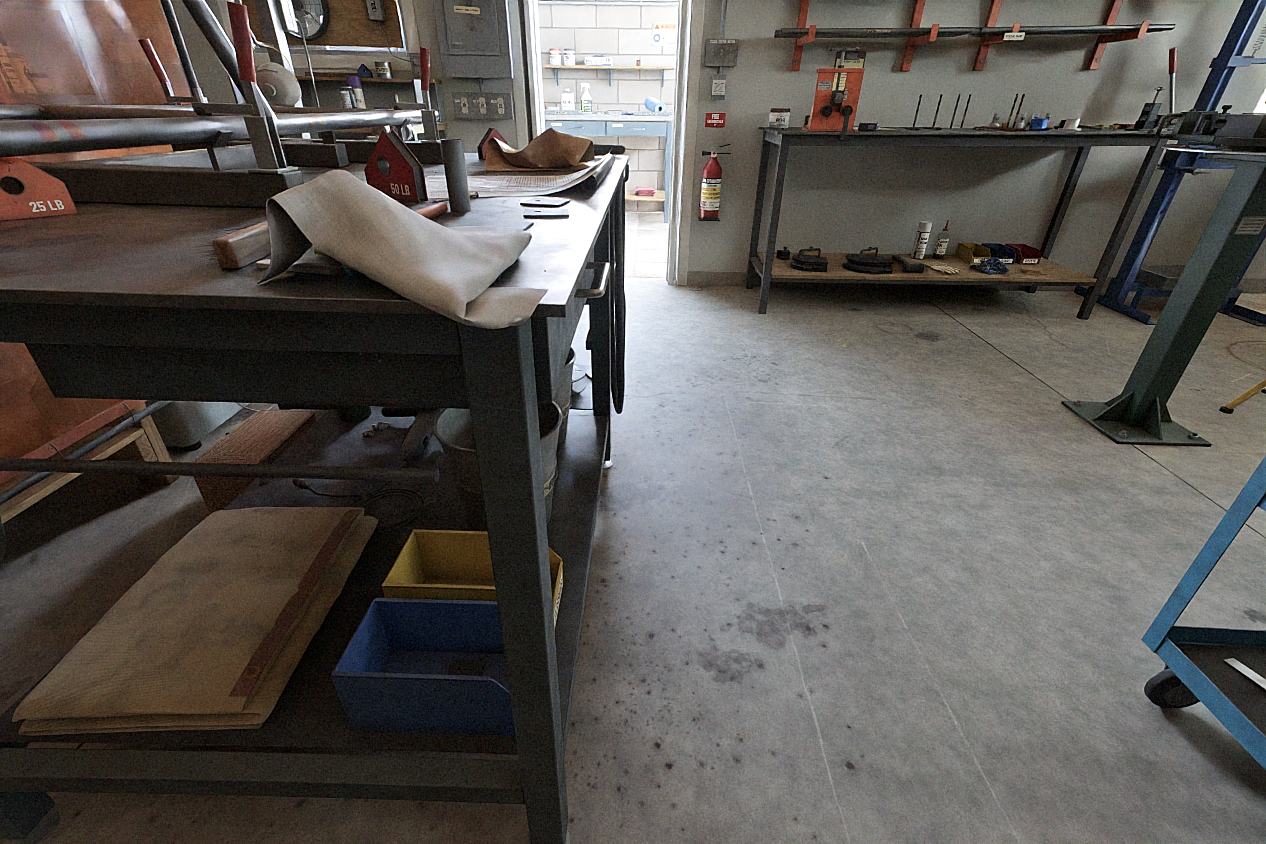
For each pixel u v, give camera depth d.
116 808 0.942
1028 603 1.336
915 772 0.998
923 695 1.125
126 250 0.504
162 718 0.841
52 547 1.469
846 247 3.467
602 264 0.766
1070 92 3.046
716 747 1.029
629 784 0.972
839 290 3.540
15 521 1.557
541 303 0.393
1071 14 2.887
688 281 3.597
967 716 1.089
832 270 3.109
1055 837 0.917
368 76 3.052
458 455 1.075
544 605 0.610
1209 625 1.292
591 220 0.667
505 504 0.537
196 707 0.824
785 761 1.009
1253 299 3.412
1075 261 3.464
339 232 0.403
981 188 3.283
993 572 1.421
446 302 0.367
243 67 0.639
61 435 1.266
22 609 1.296
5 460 0.491
